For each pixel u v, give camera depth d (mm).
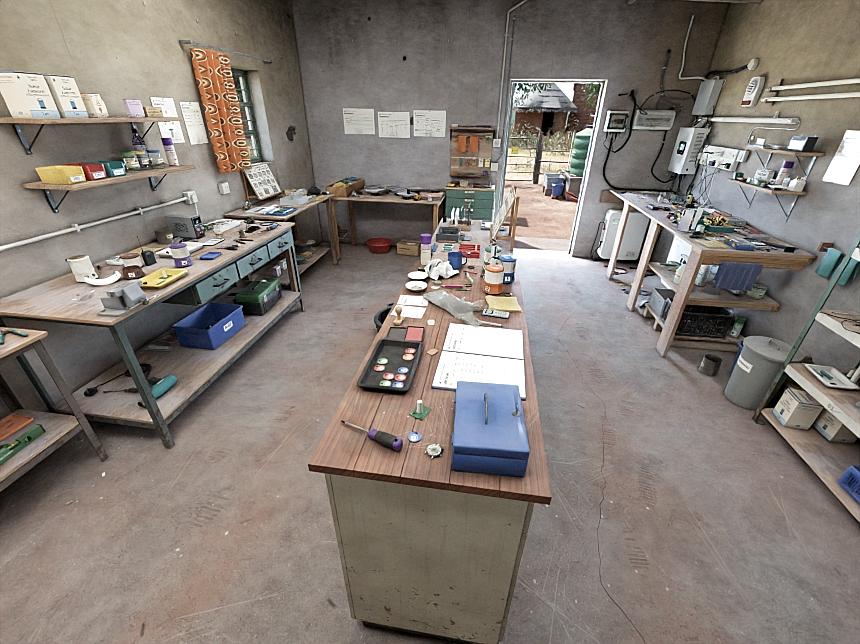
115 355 2514
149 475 1977
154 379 2297
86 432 1946
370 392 1183
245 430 2264
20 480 1940
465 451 888
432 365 1315
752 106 3247
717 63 3826
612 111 4188
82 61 2166
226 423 2313
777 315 2784
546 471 930
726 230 2957
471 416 968
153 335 2798
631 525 1772
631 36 3931
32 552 1628
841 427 2063
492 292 1818
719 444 2220
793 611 1471
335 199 4470
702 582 1559
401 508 1003
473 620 1235
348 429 1044
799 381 2084
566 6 3893
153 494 1880
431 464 944
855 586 1555
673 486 1963
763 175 2954
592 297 3993
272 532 1719
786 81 2888
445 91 4417
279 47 4079
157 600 1475
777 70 2991
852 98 2342
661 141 4337
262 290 3130
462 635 1296
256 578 1549
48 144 2035
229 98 3214
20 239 1949
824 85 2501
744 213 3235
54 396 2169
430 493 955
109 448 2131
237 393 2560
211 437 2212
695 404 2526
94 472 1989
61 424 1881
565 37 4014
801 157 2689
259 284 3206
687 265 2754
